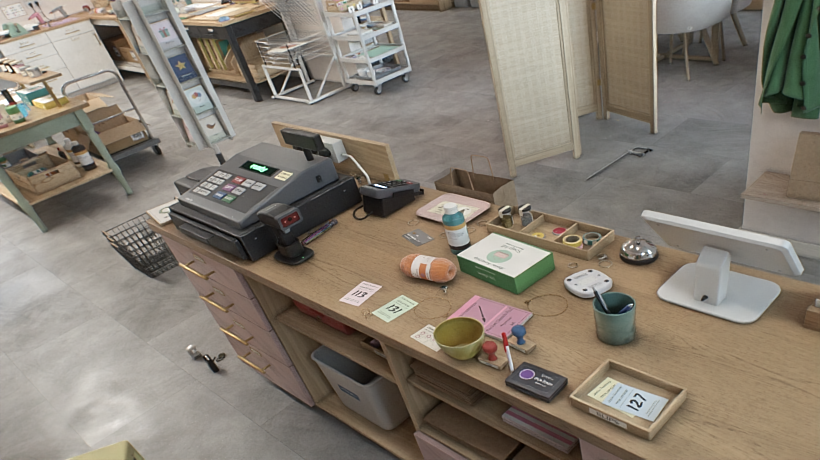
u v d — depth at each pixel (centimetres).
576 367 125.4
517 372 124.7
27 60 708.5
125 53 778.6
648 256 148.2
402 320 147.8
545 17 333.6
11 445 260.1
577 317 138.0
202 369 280.1
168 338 304.6
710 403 112.4
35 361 307.7
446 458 174.0
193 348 284.7
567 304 142.1
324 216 194.2
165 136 569.2
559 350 130.3
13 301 361.9
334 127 512.2
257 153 206.1
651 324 132.1
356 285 163.4
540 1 327.9
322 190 192.7
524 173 385.4
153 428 253.9
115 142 504.0
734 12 460.1
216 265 202.3
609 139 404.7
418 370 159.2
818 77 213.6
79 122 428.5
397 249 174.8
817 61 210.1
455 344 136.3
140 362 292.3
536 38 338.6
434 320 145.7
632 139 398.9
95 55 753.3
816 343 119.9
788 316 127.1
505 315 141.3
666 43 544.5
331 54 577.1
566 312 140.0
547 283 150.0
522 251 153.4
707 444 105.5
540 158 381.6
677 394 114.7
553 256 158.9
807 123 238.7
